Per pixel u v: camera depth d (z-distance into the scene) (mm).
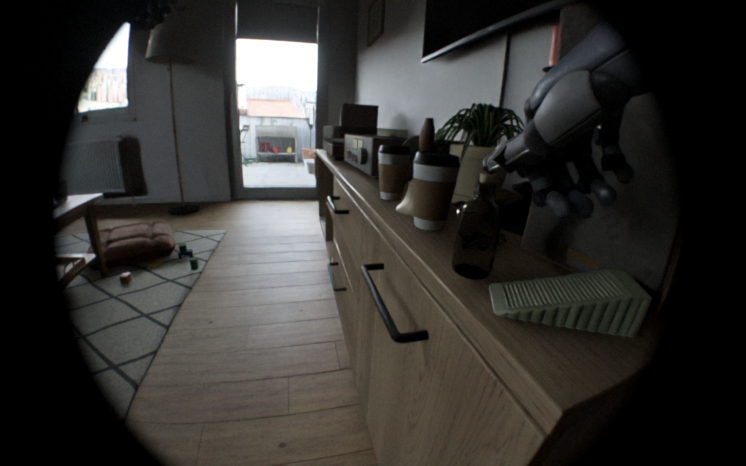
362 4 2377
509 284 246
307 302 1251
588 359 166
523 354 173
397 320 381
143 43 2147
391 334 287
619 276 208
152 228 1648
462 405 225
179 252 1525
